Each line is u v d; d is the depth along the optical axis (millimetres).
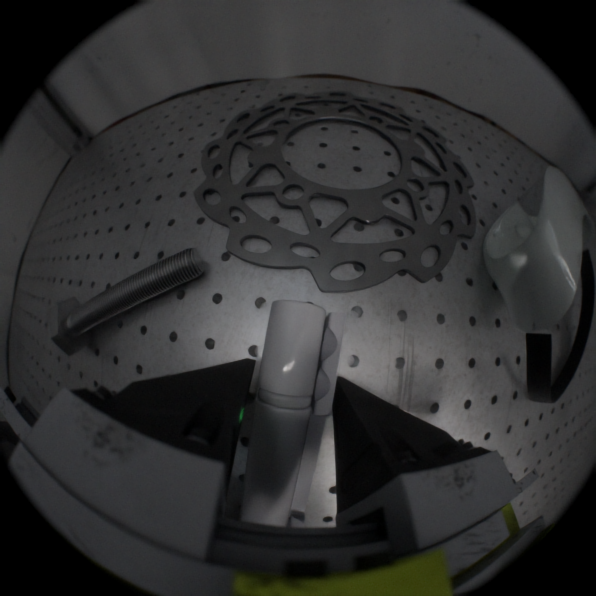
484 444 90
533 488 63
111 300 102
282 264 119
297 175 134
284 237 123
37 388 108
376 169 139
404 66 147
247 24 102
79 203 161
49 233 159
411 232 126
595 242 119
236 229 126
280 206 134
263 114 157
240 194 133
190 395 53
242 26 105
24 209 139
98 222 146
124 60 98
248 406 107
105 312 104
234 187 134
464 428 95
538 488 60
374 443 52
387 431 58
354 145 146
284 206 131
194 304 121
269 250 122
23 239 158
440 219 123
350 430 67
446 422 98
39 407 102
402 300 116
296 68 177
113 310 106
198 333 117
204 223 134
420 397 103
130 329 119
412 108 165
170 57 133
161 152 161
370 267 117
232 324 117
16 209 117
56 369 113
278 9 82
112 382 111
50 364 115
